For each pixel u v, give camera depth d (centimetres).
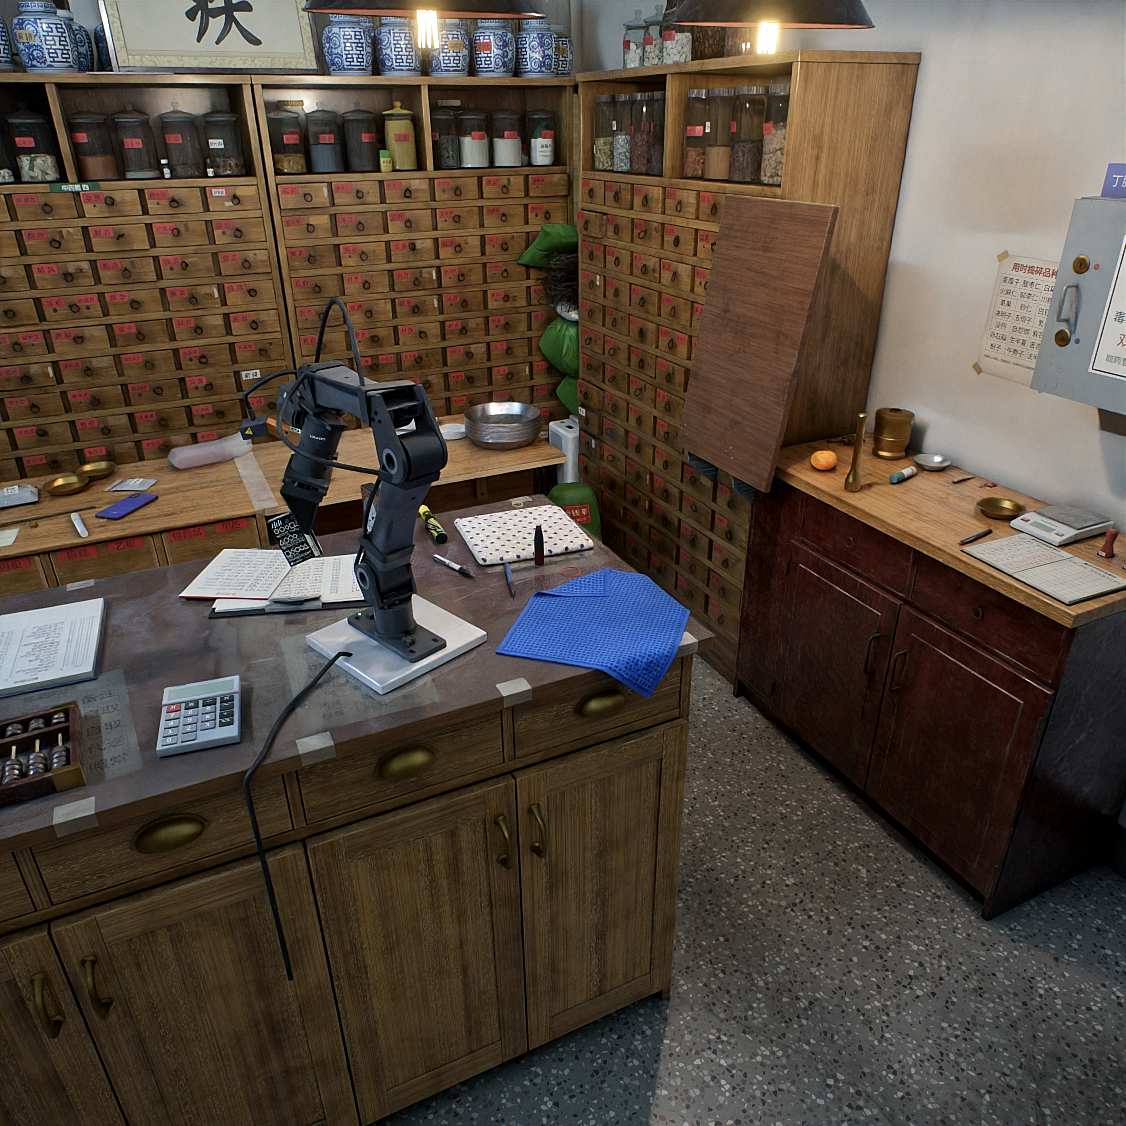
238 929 132.0
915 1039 186.0
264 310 327.1
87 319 303.5
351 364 351.4
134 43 287.2
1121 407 177.7
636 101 320.7
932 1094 175.5
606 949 174.8
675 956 205.1
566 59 351.9
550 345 372.2
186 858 125.0
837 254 242.5
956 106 221.8
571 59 354.6
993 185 217.1
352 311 341.2
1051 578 183.3
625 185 296.0
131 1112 137.3
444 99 362.0
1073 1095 175.0
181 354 321.0
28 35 268.4
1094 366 180.9
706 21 151.4
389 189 329.0
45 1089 128.6
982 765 200.8
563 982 173.1
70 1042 126.6
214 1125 147.0
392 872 141.0
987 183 218.5
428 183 334.3
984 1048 184.1
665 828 166.4
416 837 139.6
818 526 239.1
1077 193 198.7
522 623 152.8
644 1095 176.0
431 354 362.8
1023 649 186.9
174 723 125.3
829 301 248.1
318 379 127.8
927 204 235.8
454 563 172.5
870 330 259.3
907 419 244.4
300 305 332.2
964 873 213.7
